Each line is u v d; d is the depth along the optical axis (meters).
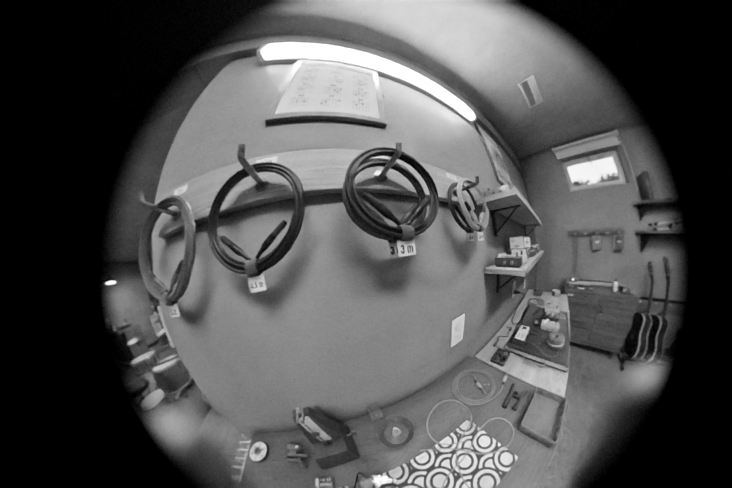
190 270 0.069
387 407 0.315
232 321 0.146
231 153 0.101
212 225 0.088
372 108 0.227
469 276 0.437
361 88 0.196
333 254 0.248
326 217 0.236
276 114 0.119
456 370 0.433
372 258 0.284
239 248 0.123
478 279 0.469
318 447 0.123
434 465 0.107
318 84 0.136
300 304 0.222
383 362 0.308
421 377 0.375
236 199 0.125
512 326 0.629
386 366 0.313
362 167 0.199
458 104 0.366
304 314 0.226
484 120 0.577
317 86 0.138
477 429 0.171
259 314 0.180
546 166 0.777
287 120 0.145
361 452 0.153
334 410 0.245
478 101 0.463
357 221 0.207
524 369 0.318
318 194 0.219
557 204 0.839
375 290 0.290
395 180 0.269
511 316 0.735
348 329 0.267
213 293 0.123
